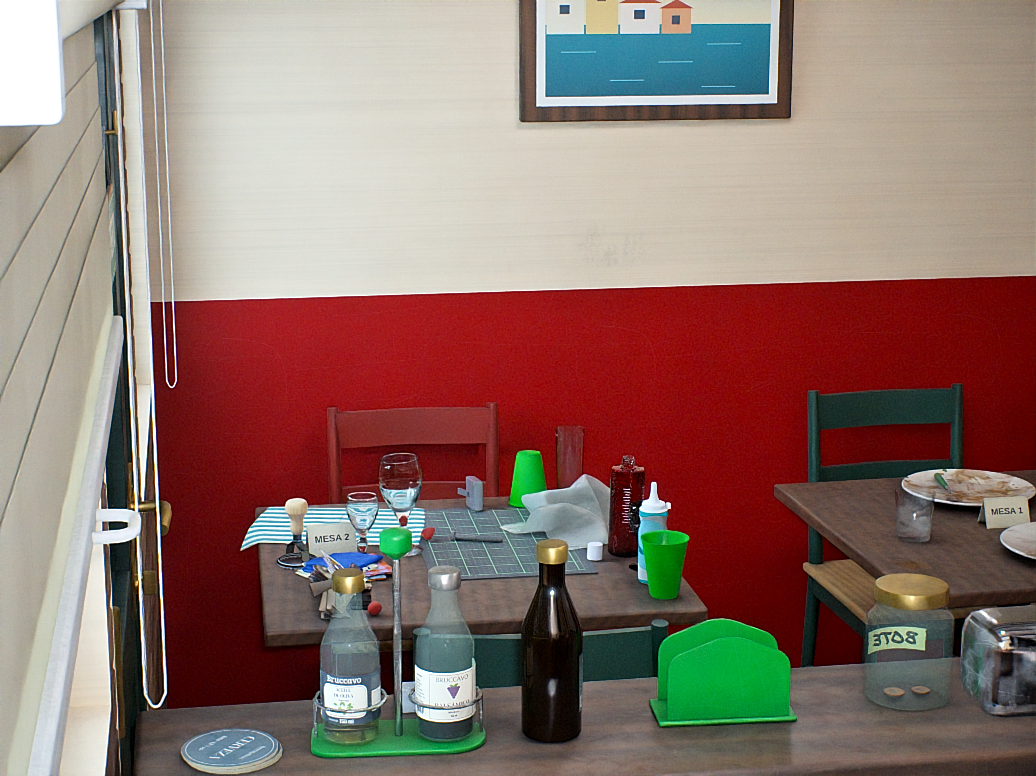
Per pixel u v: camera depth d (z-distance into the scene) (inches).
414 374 168.90
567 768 70.48
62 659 35.18
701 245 170.95
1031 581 132.79
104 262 64.02
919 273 175.16
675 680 73.98
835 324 174.80
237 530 169.14
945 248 175.08
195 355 165.13
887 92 170.91
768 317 173.52
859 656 182.50
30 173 37.11
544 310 169.71
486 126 165.26
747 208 170.96
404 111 163.75
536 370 170.78
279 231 164.09
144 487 128.64
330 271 165.61
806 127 170.29
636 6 164.25
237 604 170.61
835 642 181.74
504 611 126.68
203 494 167.90
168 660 170.61
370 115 163.32
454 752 71.76
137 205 155.72
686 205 169.91
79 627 38.96
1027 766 72.32
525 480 150.26
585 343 171.03
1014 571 134.98
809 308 174.03
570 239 168.73
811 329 174.50
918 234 174.32
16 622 29.35
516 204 167.20
